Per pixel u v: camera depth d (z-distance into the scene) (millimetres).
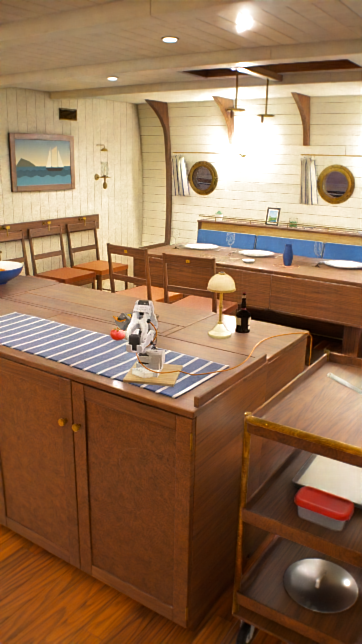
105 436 1755
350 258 4908
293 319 4987
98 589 2020
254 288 4259
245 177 5689
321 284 3944
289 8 2110
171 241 6389
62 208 5443
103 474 1805
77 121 5395
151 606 1821
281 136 5325
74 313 2429
